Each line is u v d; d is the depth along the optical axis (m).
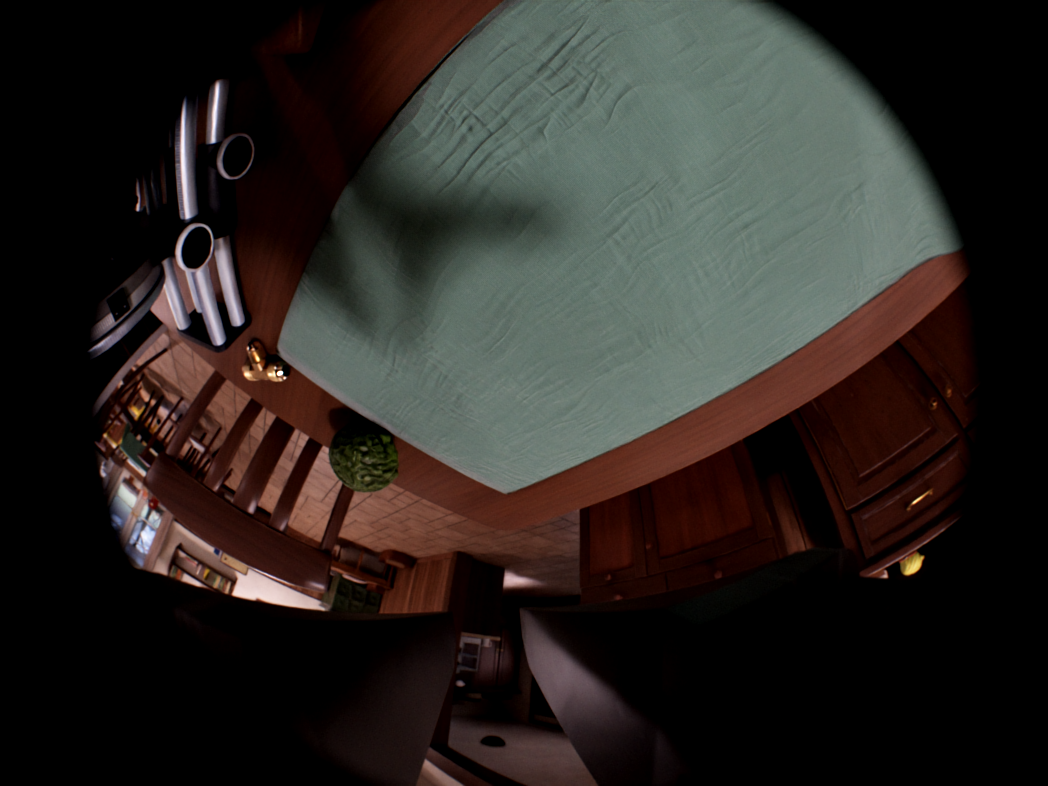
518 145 0.111
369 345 0.189
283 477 2.303
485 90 0.094
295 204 0.130
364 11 0.063
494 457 0.265
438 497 0.356
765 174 0.104
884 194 0.087
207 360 0.223
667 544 1.161
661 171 0.114
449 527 2.495
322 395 0.242
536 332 0.179
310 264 0.150
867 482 0.620
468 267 0.153
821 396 0.902
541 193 0.126
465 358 0.195
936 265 0.103
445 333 0.183
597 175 0.119
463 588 2.786
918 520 0.409
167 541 2.074
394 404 0.226
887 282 0.123
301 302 0.168
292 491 0.454
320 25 0.062
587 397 0.212
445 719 1.734
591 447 0.253
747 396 0.212
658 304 0.161
